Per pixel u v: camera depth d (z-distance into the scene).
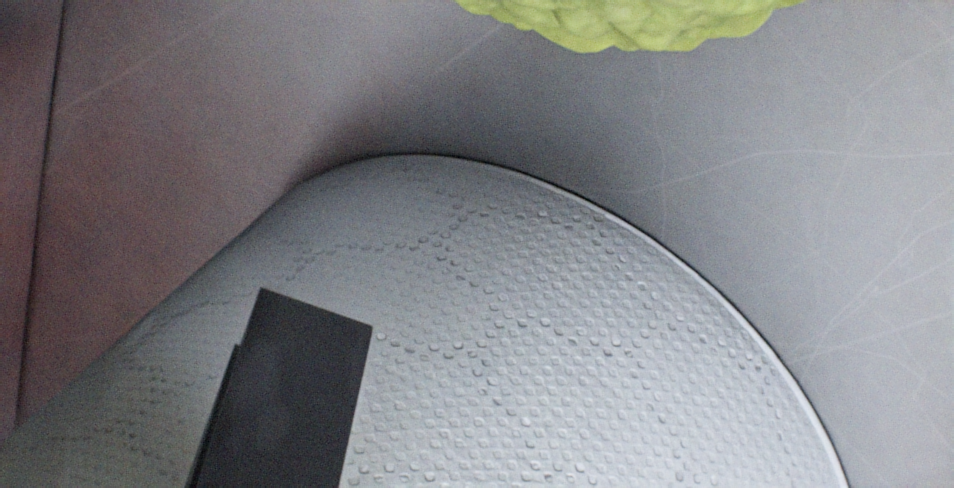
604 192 0.239
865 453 0.239
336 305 0.225
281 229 0.248
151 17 0.269
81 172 0.299
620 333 0.227
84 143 0.295
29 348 0.338
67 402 0.225
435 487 0.203
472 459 0.207
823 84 0.212
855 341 0.230
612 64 0.227
